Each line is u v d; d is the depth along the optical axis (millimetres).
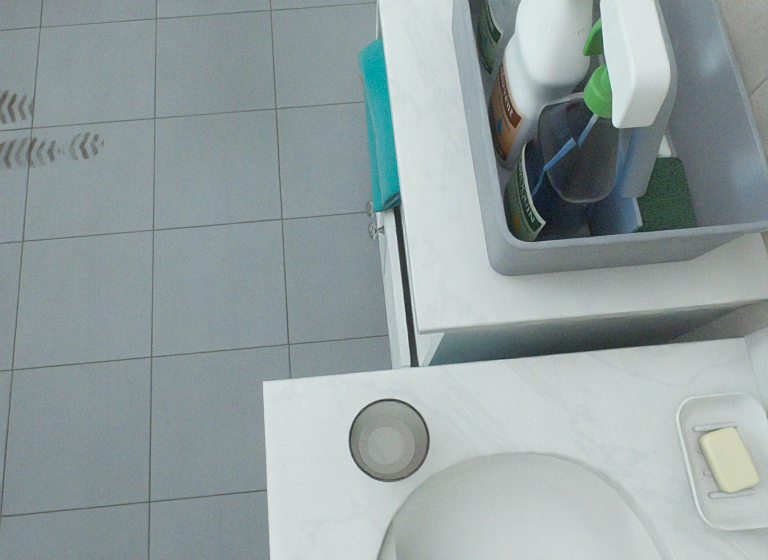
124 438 1437
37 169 1644
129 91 1717
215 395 1467
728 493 589
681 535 586
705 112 595
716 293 606
